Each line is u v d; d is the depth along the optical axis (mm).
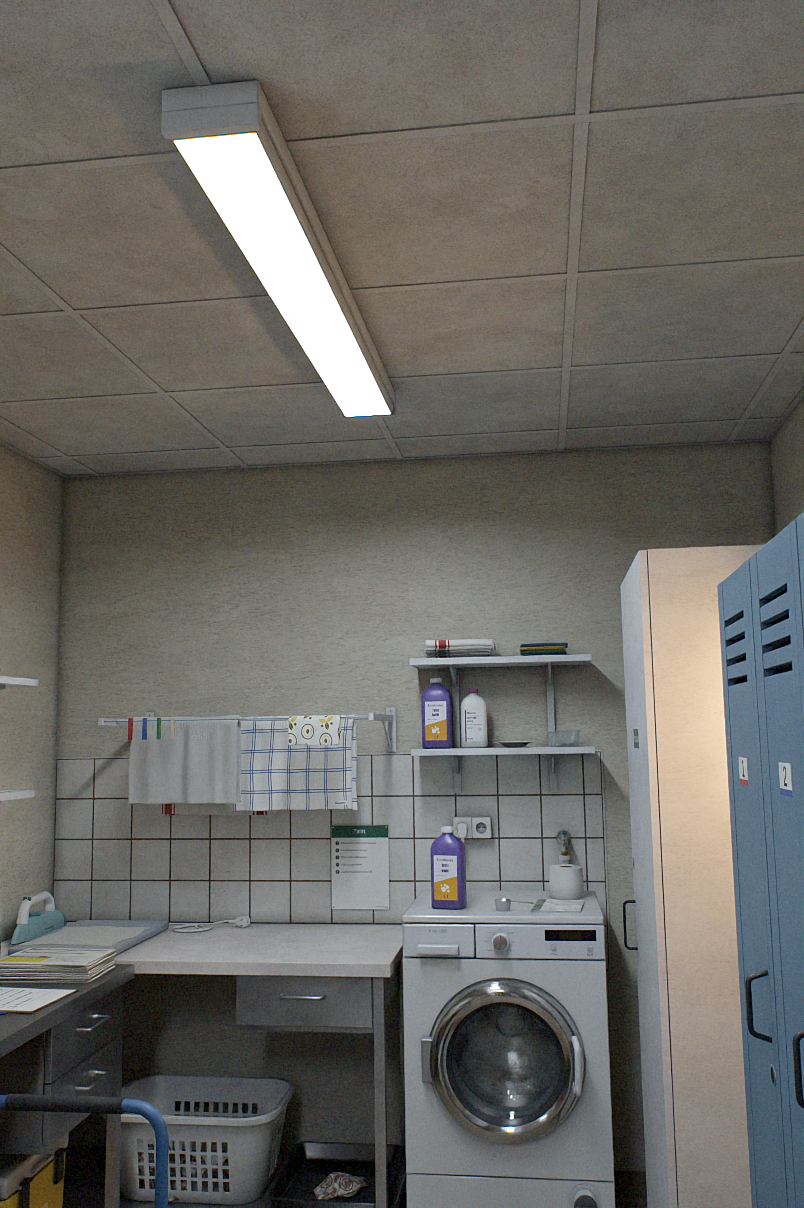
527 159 1840
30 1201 2681
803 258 2237
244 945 3288
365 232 2097
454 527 3766
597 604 3661
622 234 2123
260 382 2974
